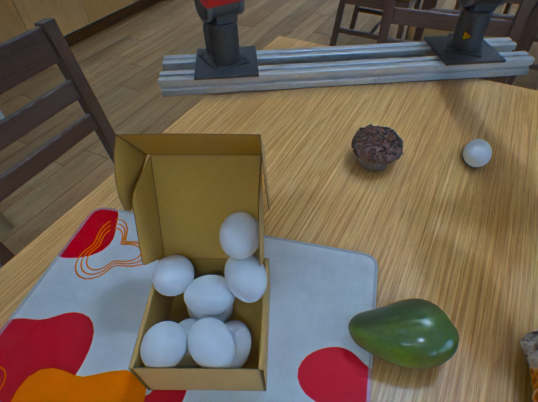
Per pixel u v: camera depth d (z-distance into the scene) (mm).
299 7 3142
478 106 771
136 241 537
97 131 1013
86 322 454
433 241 536
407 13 1192
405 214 571
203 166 389
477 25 784
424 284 489
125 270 504
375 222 561
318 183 619
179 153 379
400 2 2099
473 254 521
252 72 781
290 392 399
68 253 524
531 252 522
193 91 801
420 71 830
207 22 746
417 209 578
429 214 571
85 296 478
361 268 503
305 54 848
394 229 552
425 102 783
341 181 622
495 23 1131
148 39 2735
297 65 813
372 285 485
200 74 777
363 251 525
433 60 831
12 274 504
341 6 2263
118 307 467
